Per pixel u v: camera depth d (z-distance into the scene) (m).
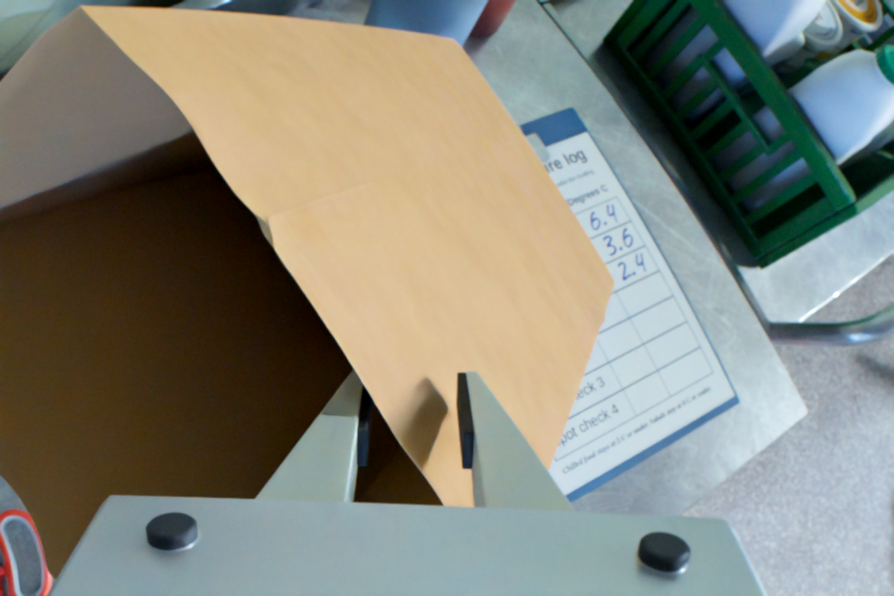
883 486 1.608
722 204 0.782
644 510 0.669
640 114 0.795
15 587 0.633
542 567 0.092
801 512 1.593
